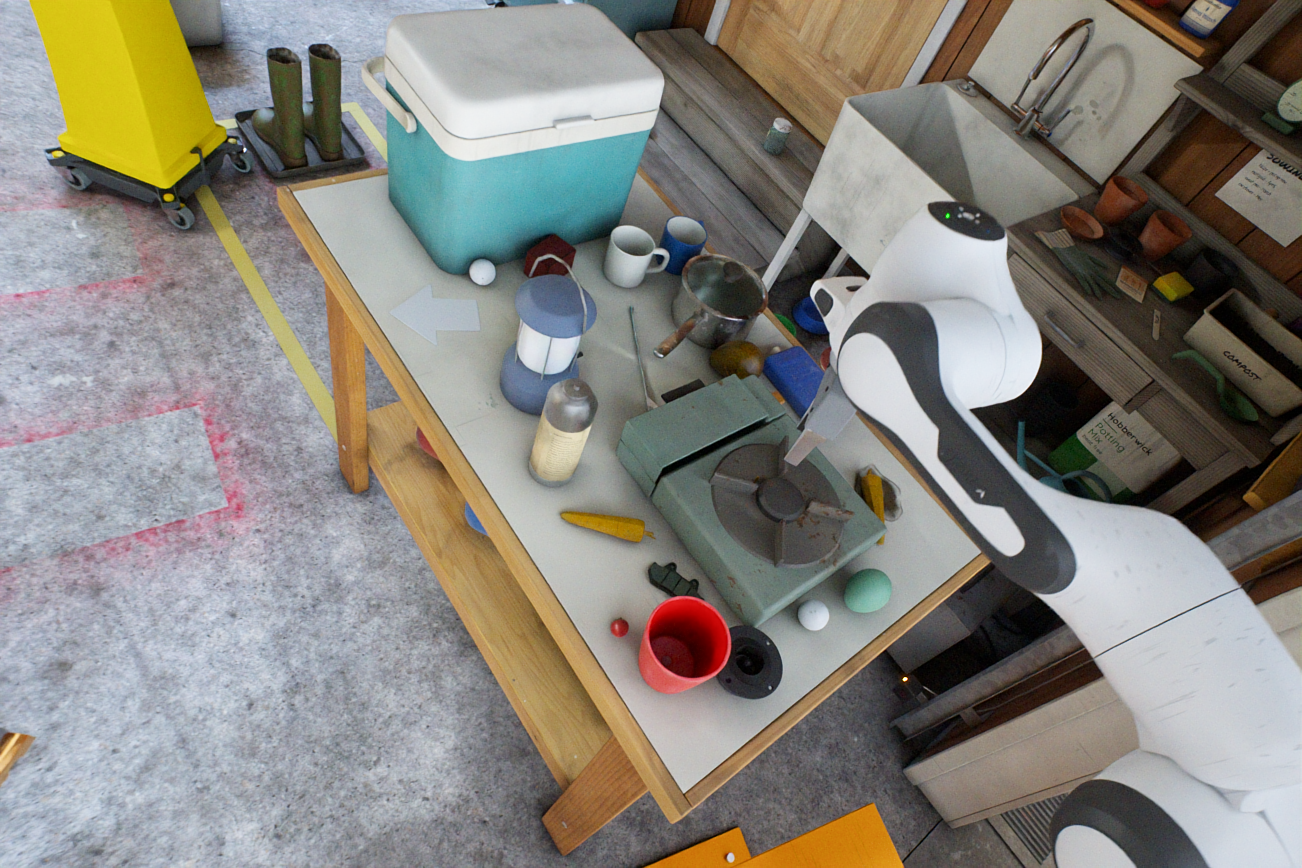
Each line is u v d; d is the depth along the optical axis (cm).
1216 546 121.1
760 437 116.9
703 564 106.8
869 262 218.5
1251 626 49.8
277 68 223.9
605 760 117.4
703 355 135.0
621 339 131.5
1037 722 152.8
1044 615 233.8
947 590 120.0
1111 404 219.1
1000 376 62.8
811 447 86.0
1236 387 174.4
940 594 119.1
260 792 150.4
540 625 165.7
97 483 175.8
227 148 237.1
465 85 106.4
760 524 107.2
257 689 161.0
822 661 106.5
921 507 128.7
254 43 285.3
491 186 117.3
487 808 160.6
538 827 161.2
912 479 131.9
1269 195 188.7
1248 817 51.0
